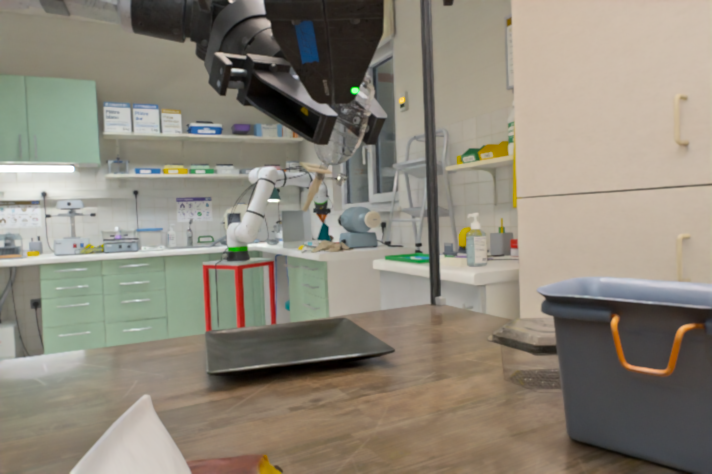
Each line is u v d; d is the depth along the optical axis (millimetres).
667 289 493
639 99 1173
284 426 531
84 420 569
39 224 3964
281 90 377
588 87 1296
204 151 4497
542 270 1466
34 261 3424
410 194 2940
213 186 4526
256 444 491
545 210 1444
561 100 1375
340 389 638
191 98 4445
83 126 3793
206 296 3374
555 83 1390
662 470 414
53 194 3960
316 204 3710
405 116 3096
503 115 2319
